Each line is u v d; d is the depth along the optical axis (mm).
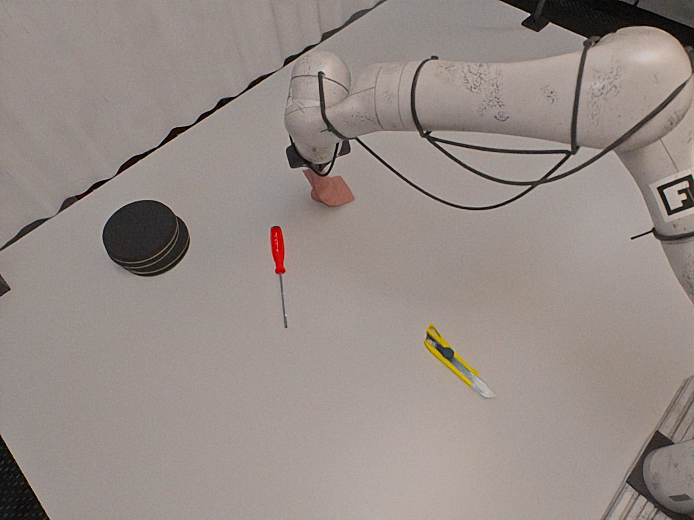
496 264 926
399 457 745
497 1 1408
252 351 849
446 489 719
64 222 1023
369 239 969
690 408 739
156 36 969
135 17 918
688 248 401
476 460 739
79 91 937
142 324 886
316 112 486
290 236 980
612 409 772
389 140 1117
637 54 329
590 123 361
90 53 901
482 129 421
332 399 798
